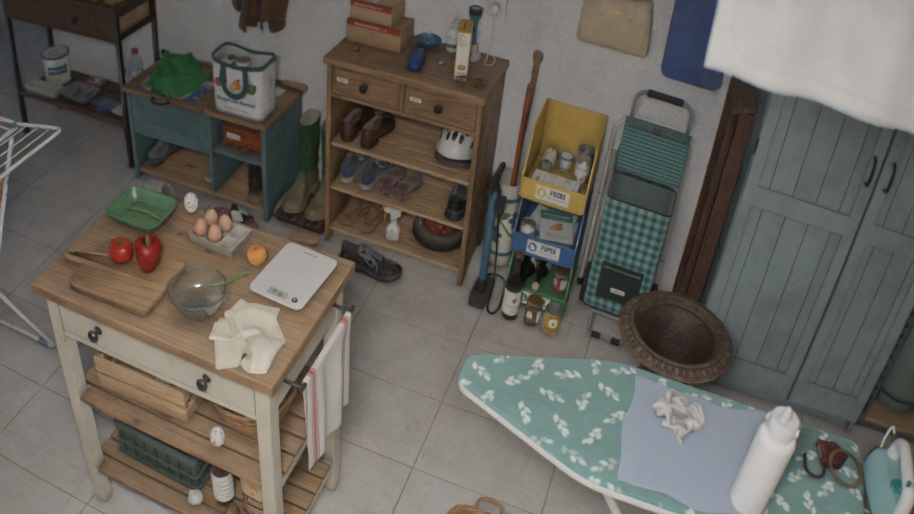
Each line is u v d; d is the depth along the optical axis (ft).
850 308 9.442
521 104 11.723
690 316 9.136
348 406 10.173
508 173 12.135
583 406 6.327
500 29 11.266
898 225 8.687
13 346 10.376
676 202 11.292
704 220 9.965
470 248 12.136
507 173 12.135
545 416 6.220
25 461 9.006
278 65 12.984
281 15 12.039
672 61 10.220
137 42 13.855
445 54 11.349
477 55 11.231
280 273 7.319
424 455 9.683
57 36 14.525
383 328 11.304
